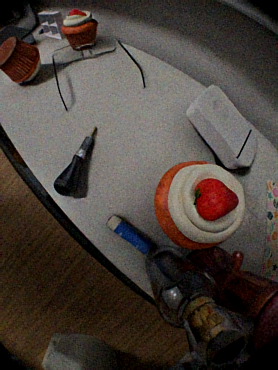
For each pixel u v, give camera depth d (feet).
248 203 0.478
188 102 0.590
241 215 0.258
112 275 0.786
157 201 0.310
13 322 0.622
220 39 0.420
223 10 0.299
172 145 0.524
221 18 0.335
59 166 0.481
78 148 0.503
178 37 0.538
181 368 2.282
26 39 0.636
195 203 0.240
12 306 0.662
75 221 0.437
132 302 0.746
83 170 0.482
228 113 0.404
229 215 0.244
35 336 0.614
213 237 0.248
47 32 0.756
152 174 0.490
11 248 0.778
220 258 0.357
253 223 0.460
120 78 0.611
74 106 0.554
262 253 0.431
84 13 0.487
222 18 0.333
